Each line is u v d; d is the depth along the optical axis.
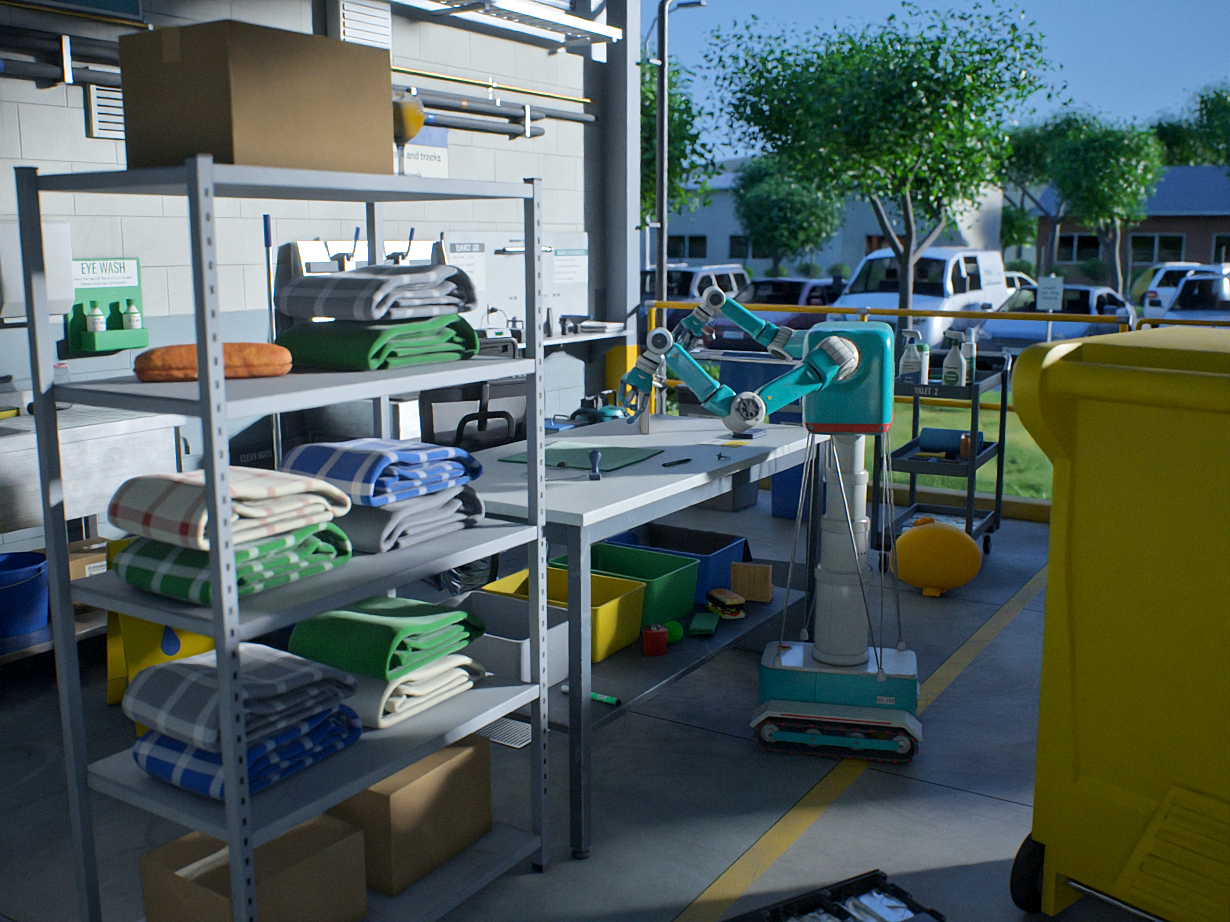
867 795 3.291
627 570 3.999
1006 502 6.580
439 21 6.261
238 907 2.092
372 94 2.303
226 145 2.048
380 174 2.208
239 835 2.062
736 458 3.470
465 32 6.322
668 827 3.114
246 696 2.209
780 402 3.150
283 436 5.522
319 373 2.385
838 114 13.879
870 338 3.306
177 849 2.394
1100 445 2.399
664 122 7.578
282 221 5.395
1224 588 2.240
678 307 7.575
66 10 4.390
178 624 2.097
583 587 2.828
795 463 3.844
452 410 4.010
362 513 2.534
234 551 2.172
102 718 3.820
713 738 3.674
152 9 4.724
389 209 5.969
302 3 5.369
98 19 4.500
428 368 2.474
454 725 2.564
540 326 2.669
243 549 2.179
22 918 2.678
